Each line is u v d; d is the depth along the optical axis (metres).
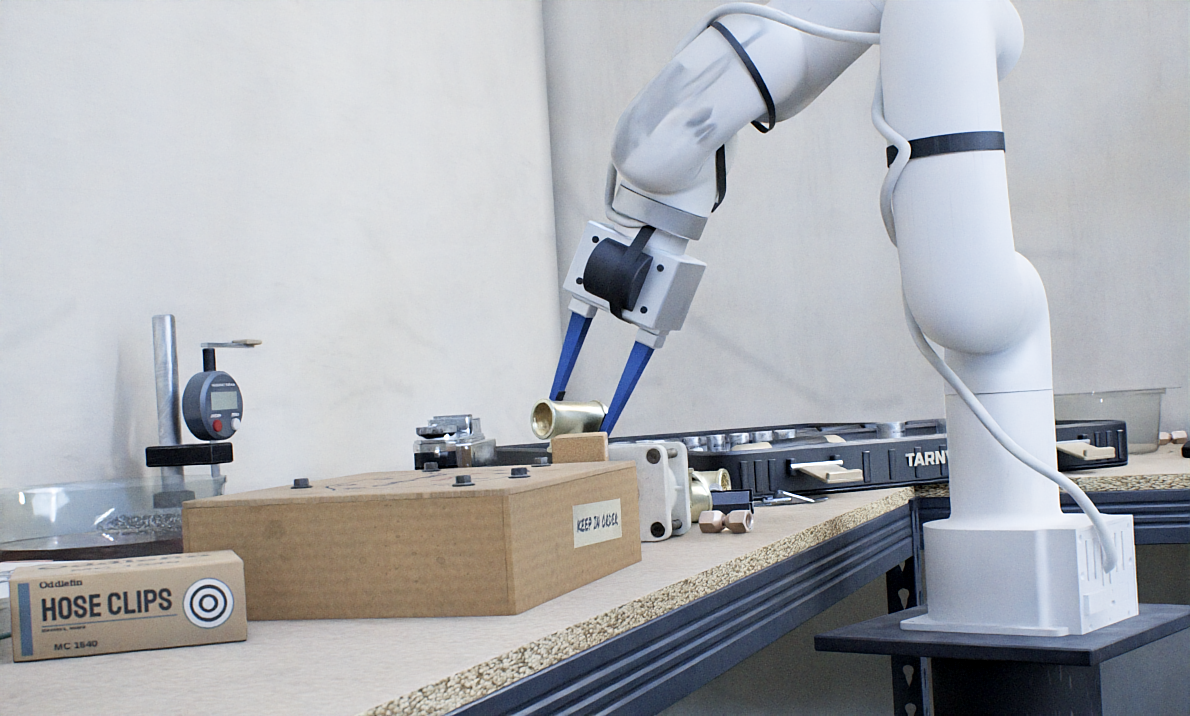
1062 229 2.287
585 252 1.424
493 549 0.900
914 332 1.268
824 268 2.399
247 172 1.758
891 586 1.730
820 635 1.299
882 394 2.375
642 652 0.944
